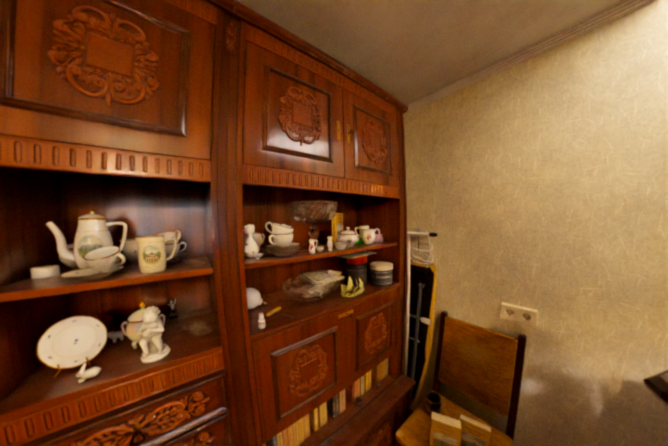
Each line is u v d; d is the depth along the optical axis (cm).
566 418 73.6
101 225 49.2
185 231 77.1
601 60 64.2
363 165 93.5
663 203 55.6
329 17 69.4
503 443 79.5
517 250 89.6
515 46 79.2
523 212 87.3
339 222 118.2
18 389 34.3
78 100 35.8
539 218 82.6
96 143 38.0
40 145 32.8
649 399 57.1
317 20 70.5
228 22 55.0
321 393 78.2
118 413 39.0
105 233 49.9
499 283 95.9
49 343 39.7
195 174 51.1
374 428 93.9
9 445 29.3
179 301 75.4
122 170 41.1
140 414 42.0
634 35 57.6
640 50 57.0
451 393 114.6
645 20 55.5
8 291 31.6
